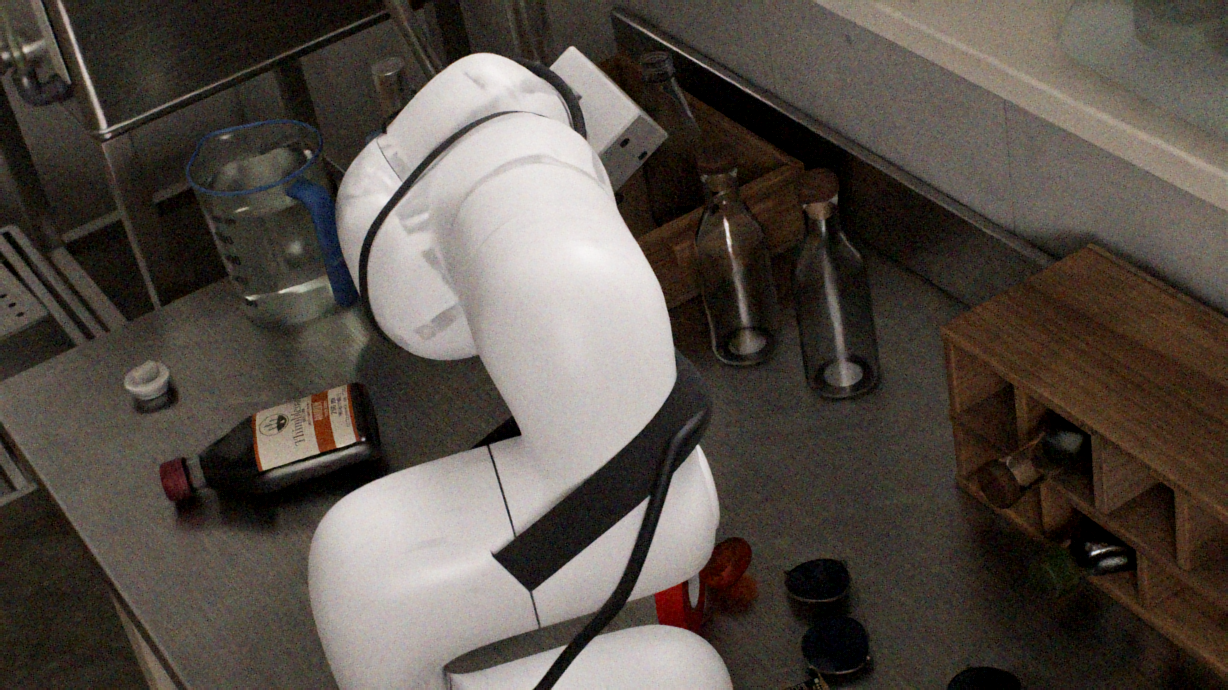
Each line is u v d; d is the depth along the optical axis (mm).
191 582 1615
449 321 950
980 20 1159
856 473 1587
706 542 882
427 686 910
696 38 1973
